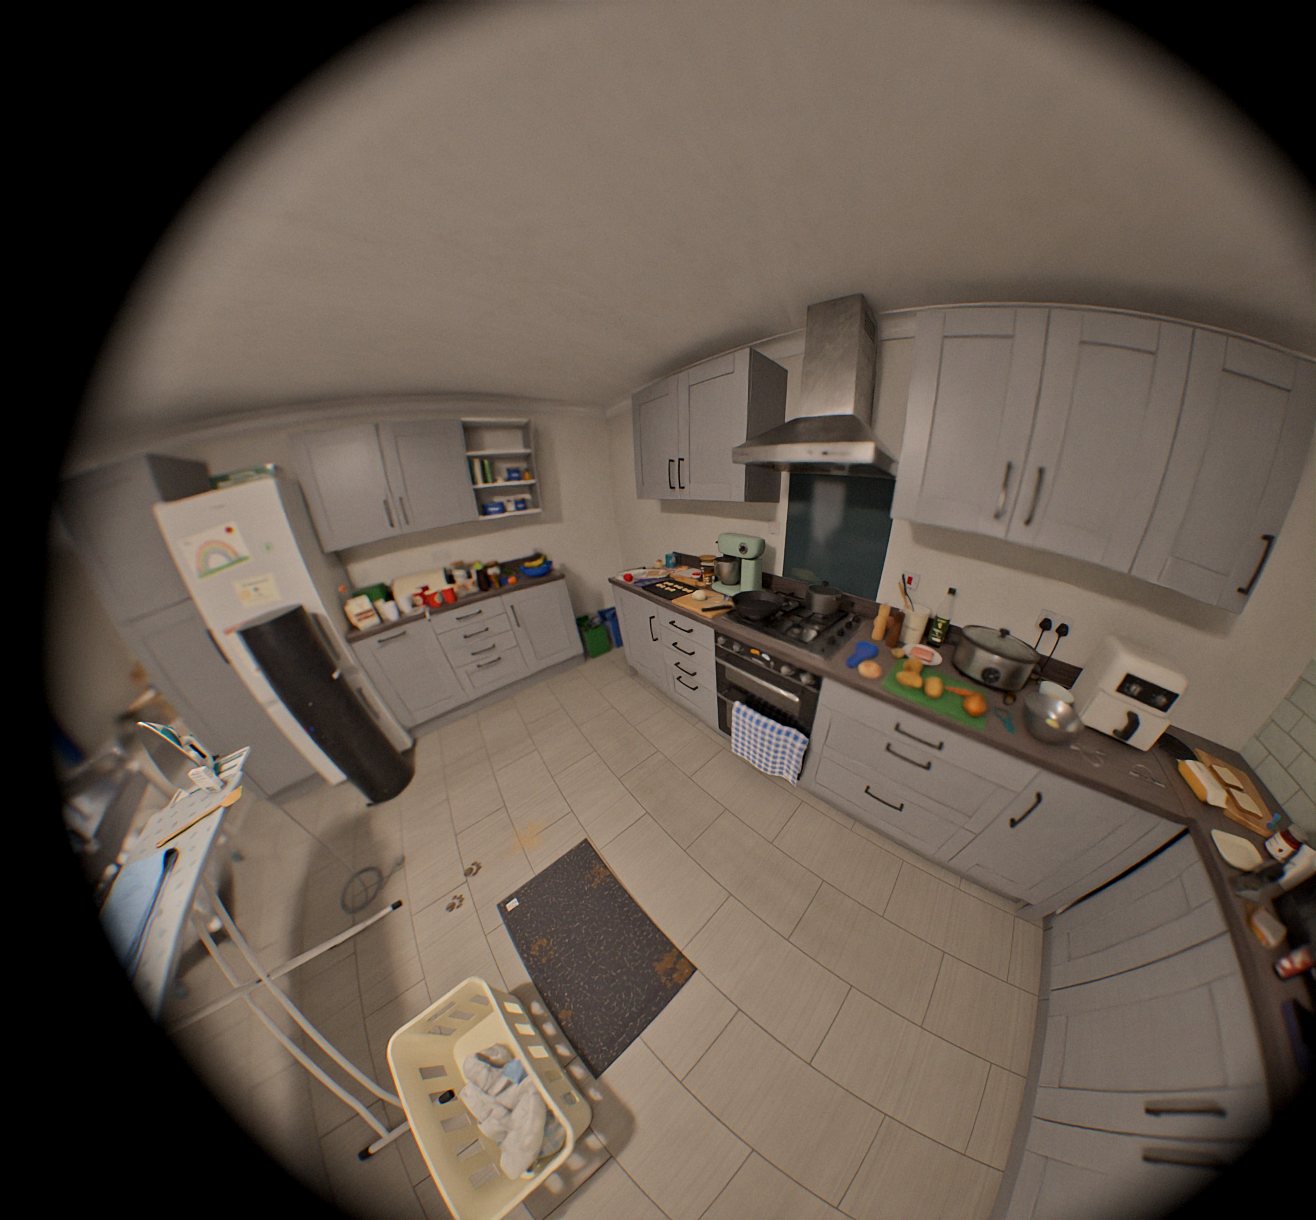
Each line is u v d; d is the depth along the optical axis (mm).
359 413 870
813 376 962
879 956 782
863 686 941
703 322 986
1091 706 676
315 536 795
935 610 1245
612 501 2646
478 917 721
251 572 472
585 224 399
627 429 2139
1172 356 274
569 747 1625
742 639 1237
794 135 215
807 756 1284
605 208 364
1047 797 653
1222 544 343
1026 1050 383
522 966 626
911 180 274
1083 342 406
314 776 842
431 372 893
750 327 1032
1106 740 656
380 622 1139
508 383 1306
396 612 1186
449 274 401
